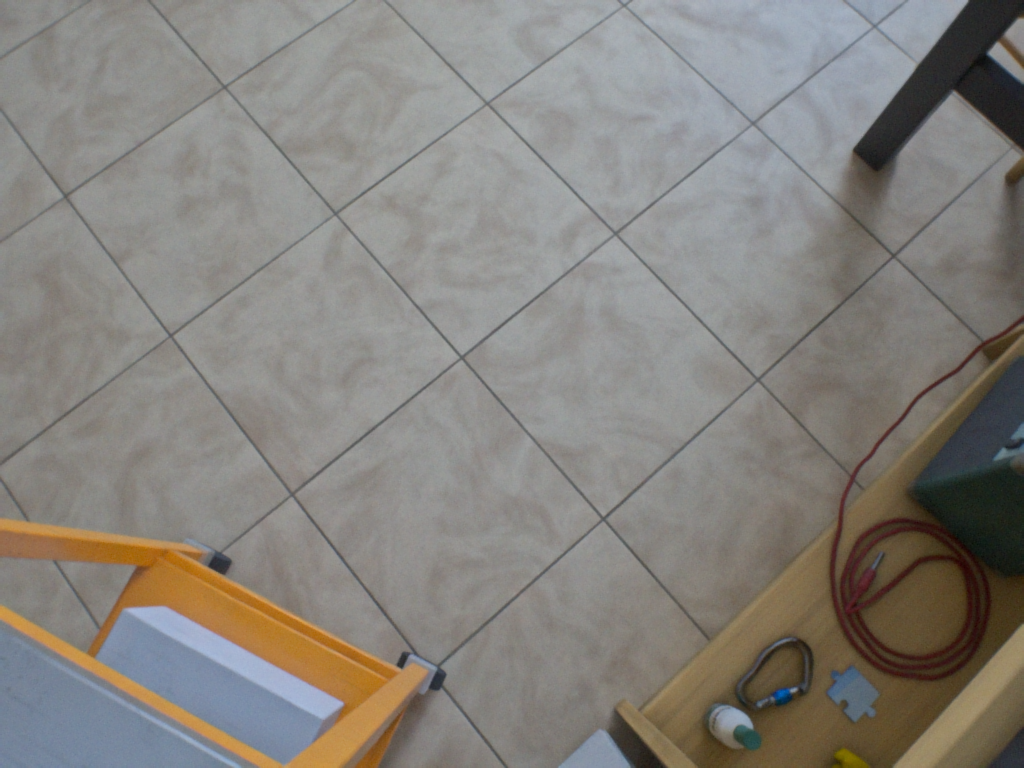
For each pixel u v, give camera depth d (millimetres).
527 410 1163
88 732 380
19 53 1334
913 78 1095
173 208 1251
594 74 1330
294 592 1086
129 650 761
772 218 1257
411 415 1159
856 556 980
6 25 1351
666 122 1305
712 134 1300
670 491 1131
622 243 1241
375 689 848
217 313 1201
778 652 947
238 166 1274
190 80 1320
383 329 1196
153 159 1276
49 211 1248
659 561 1103
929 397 1175
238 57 1334
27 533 634
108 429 1148
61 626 1068
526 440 1150
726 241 1244
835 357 1191
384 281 1219
